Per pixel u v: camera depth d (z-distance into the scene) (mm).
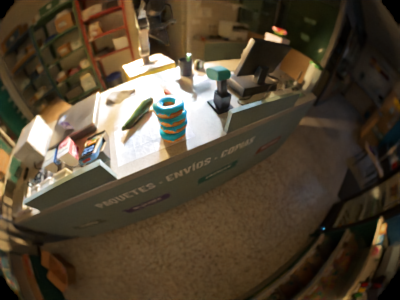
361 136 1687
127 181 427
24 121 785
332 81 1658
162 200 777
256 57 465
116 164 413
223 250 941
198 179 761
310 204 1117
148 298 620
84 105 526
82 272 617
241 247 948
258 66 537
